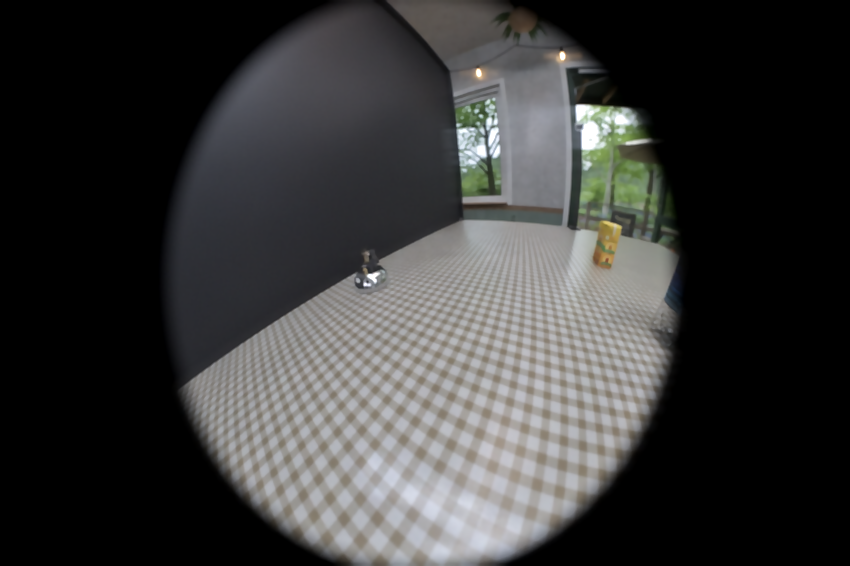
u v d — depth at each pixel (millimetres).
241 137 148
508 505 52
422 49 455
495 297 254
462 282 314
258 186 202
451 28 636
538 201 1184
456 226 874
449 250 503
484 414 111
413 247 589
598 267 275
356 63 274
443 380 147
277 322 264
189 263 118
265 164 201
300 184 272
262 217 222
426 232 726
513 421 99
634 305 146
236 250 189
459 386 138
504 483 64
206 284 147
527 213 1285
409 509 60
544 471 61
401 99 447
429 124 614
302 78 192
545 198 1134
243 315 209
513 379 131
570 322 169
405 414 121
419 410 123
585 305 187
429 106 589
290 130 219
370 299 304
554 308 201
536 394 111
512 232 637
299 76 186
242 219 190
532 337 168
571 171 913
